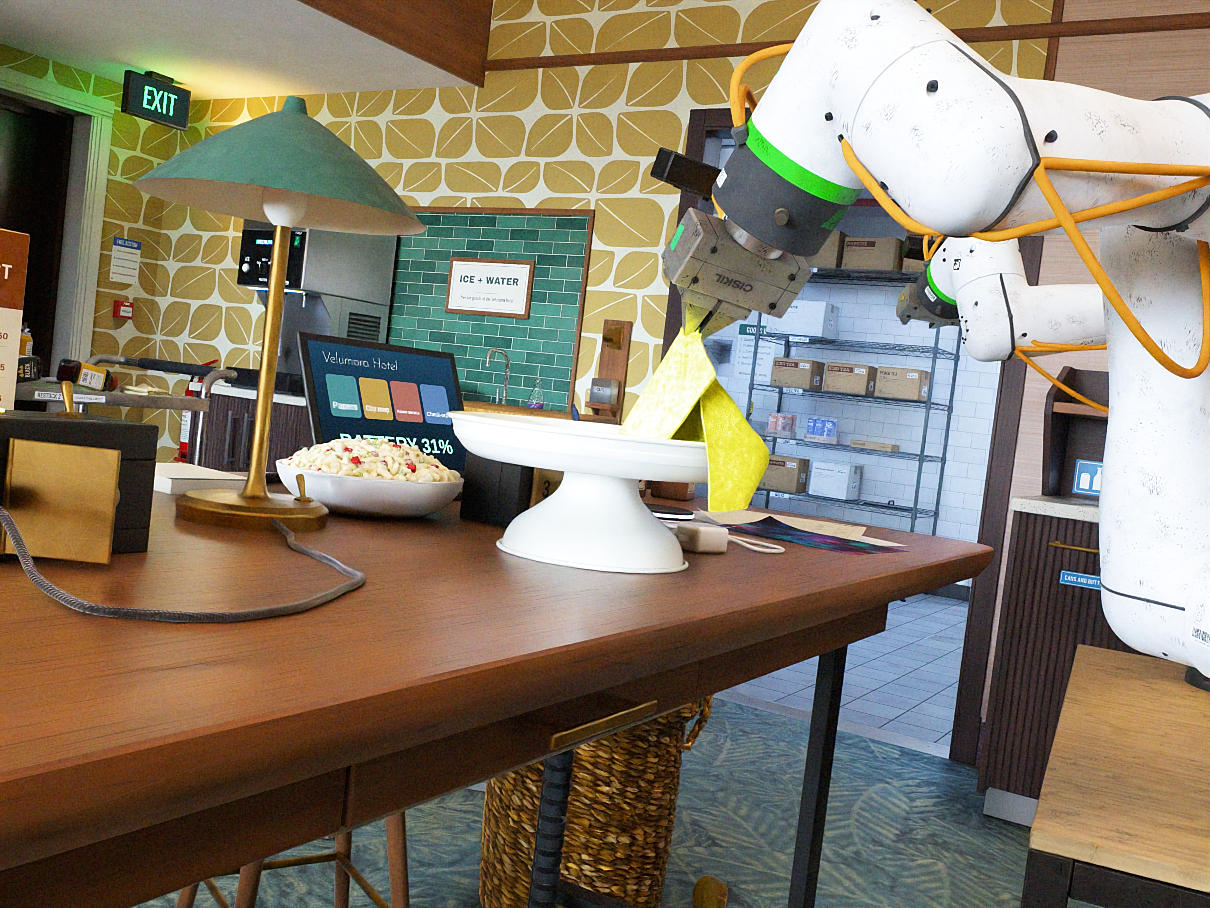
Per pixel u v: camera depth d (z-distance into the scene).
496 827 2.239
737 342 8.368
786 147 0.836
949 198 0.719
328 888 2.308
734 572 1.076
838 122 0.802
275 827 0.632
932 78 0.737
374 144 5.160
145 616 0.621
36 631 0.572
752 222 0.869
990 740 3.163
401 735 0.571
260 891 2.260
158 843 0.566
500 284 4.743
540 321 4.654
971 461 7.490
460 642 0.656
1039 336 1.657
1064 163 0.717
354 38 4.381
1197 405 1.105
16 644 0.544
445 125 4.949
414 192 5.031
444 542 1.049
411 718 0.564
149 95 5.289
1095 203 0.766
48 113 5.515
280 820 0.635
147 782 0.434
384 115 5.133
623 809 2.164
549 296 4.633
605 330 4.479
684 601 0.884
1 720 0.437
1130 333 1.113
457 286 4.861
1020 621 3.129
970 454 7.494
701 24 4.316
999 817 3.216
